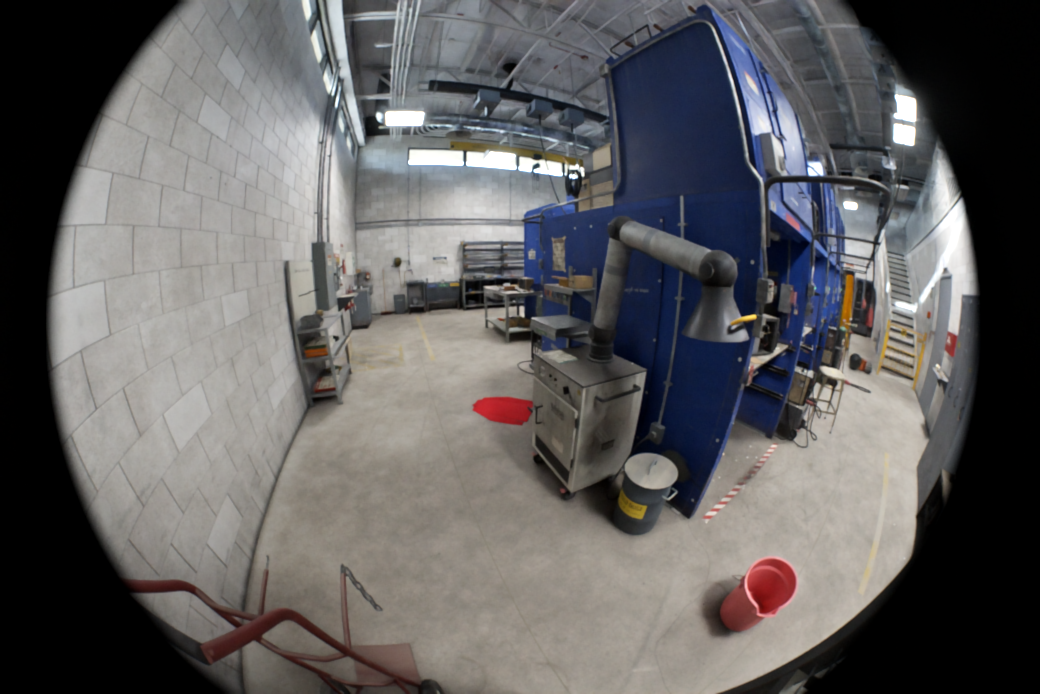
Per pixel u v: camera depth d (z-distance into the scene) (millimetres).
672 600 817
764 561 654
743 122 809
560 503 1630
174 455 534
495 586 1045
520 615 876
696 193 1193
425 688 372
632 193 1622
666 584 923
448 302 8561
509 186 8427
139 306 434
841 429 1552
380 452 2085
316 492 1514
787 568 540
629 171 1602
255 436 1384
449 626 794
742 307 1060
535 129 6128
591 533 1365
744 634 437
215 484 779
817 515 874
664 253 1120
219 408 1027
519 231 8903
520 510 1584
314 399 2833
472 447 2242
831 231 1856
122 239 273
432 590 989
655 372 1634
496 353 4554
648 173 1463
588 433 1487
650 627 702
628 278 1776
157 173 396
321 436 2177
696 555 1045
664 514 1411
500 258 8872
